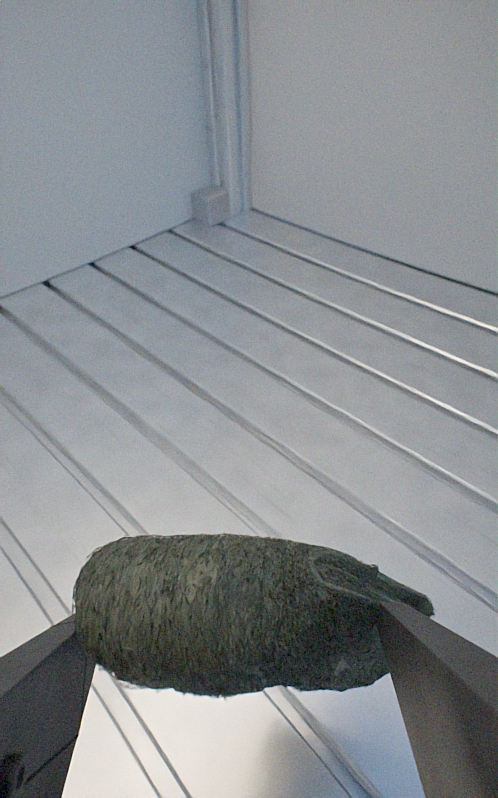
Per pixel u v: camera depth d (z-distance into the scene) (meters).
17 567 0.336
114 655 0.112
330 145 0.576
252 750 0.249
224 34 0.566
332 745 0.252
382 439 0.390
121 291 0.565
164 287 0.568
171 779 0.253
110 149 0.573
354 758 0.245
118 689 0.277
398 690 0.128
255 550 0.116
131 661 0.112
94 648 0.114
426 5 0.453
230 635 0.107
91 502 0.355
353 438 0.387
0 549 0.333
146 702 0.265
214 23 0.567
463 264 0.531
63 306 0.546
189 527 0.335
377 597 0.147
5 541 0.351
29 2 0.470
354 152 0.558
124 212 0.618
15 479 0.374
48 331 0.513
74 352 0.485
